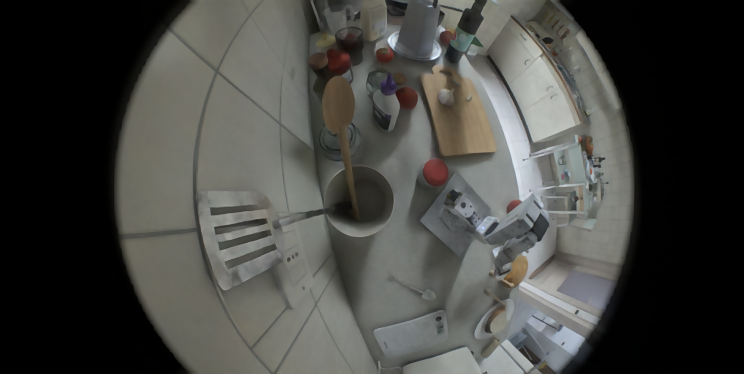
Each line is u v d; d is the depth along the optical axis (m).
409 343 0.333
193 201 0.064
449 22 0.953
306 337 0.139
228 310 0.062
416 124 0.398
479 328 0.334
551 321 0.680
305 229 0.258
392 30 0.431
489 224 0.260
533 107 1.031
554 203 1.255
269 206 0.145
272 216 0.145
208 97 0.075
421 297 0.364
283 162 0.227
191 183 0.063
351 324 0.315
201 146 0.074
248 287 0.096
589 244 0.527
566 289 0.558
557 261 1.058
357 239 0.378
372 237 0.378
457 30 0.279
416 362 0.321
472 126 0.381
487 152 0.377
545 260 1.198
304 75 0.374
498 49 1.097
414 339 0.335
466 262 0.370
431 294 0.359
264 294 0.113
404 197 0.384
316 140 0.397
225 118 0.103
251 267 0.096
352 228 0.284
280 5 0.160
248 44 0.113
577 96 0.414
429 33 0.323
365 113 0.401
